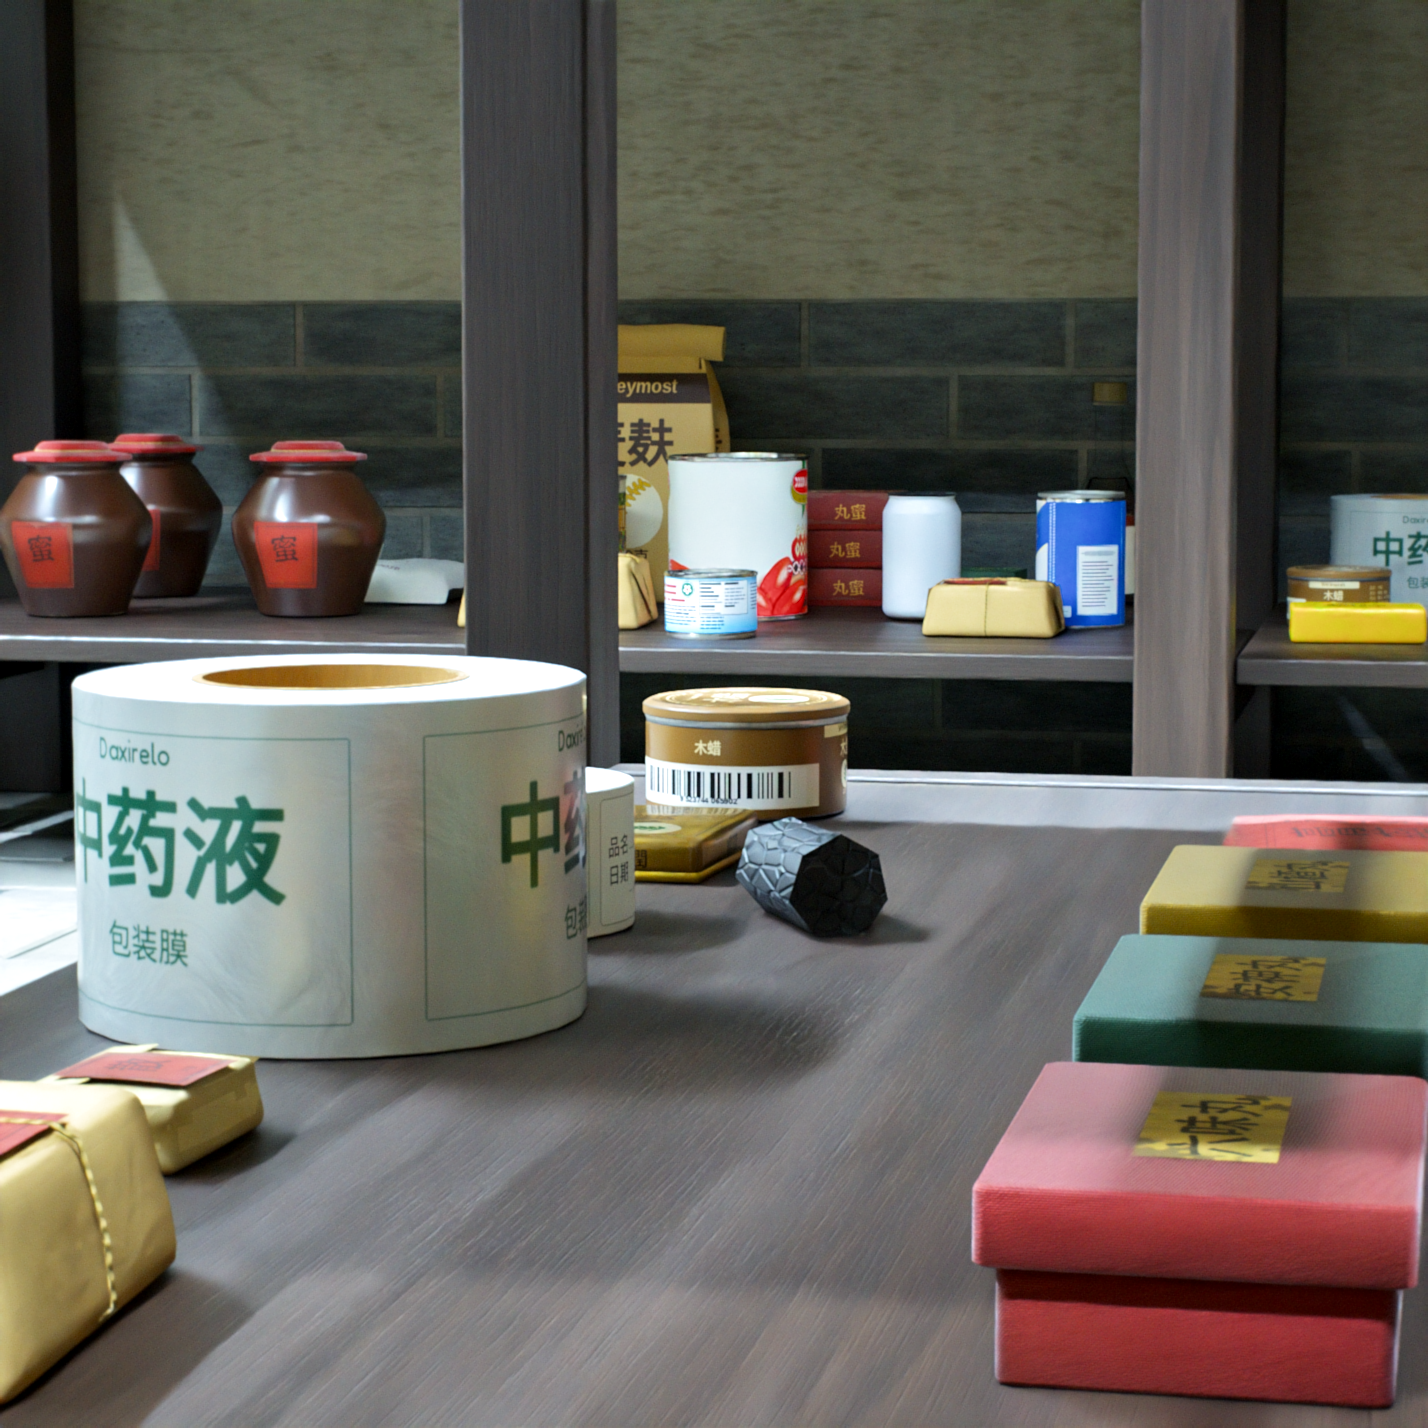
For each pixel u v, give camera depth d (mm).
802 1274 749
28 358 3368
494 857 986
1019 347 3261
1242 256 3115
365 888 968
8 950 2537
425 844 972
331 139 3380
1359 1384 654
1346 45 3170
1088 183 3231
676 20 3297
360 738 963
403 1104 916
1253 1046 819
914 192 3266
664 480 3160
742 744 1441
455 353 3376
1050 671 2661
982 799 1520
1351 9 3166
